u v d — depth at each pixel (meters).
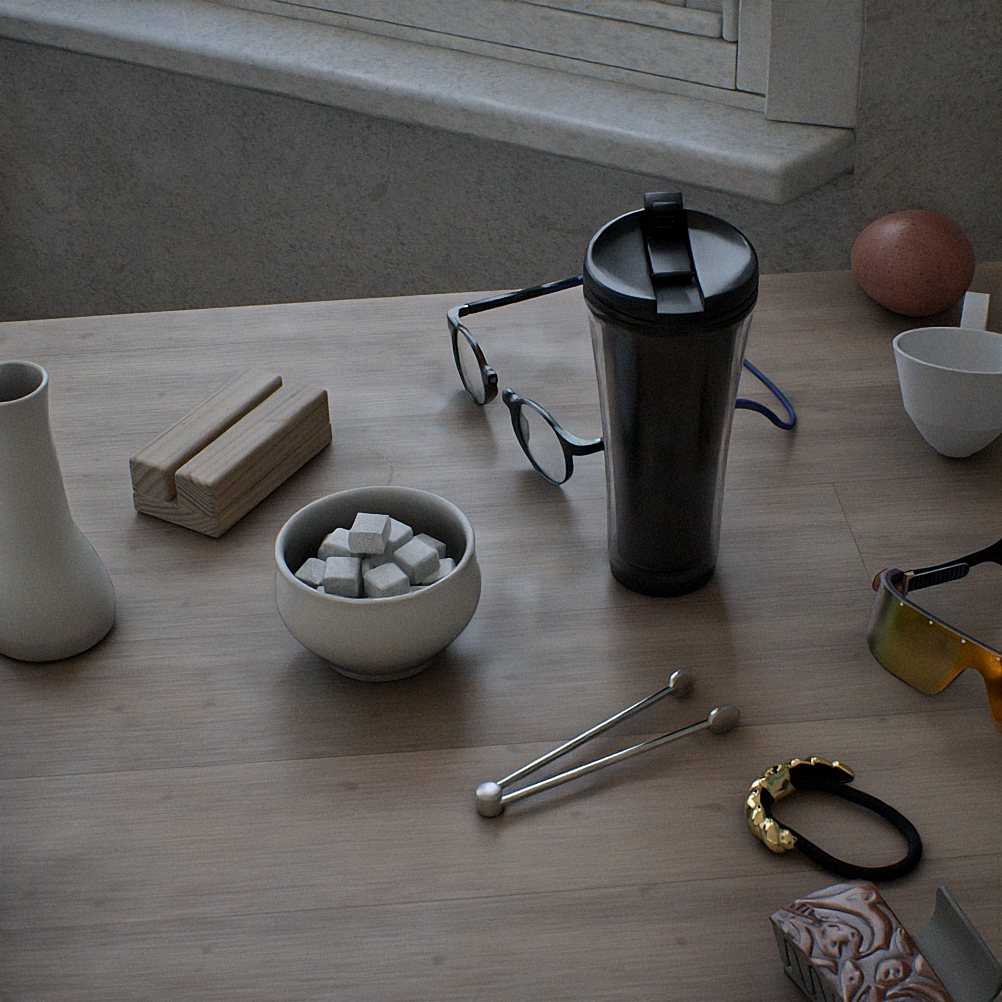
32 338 1.133
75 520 0.986
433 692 0.874
